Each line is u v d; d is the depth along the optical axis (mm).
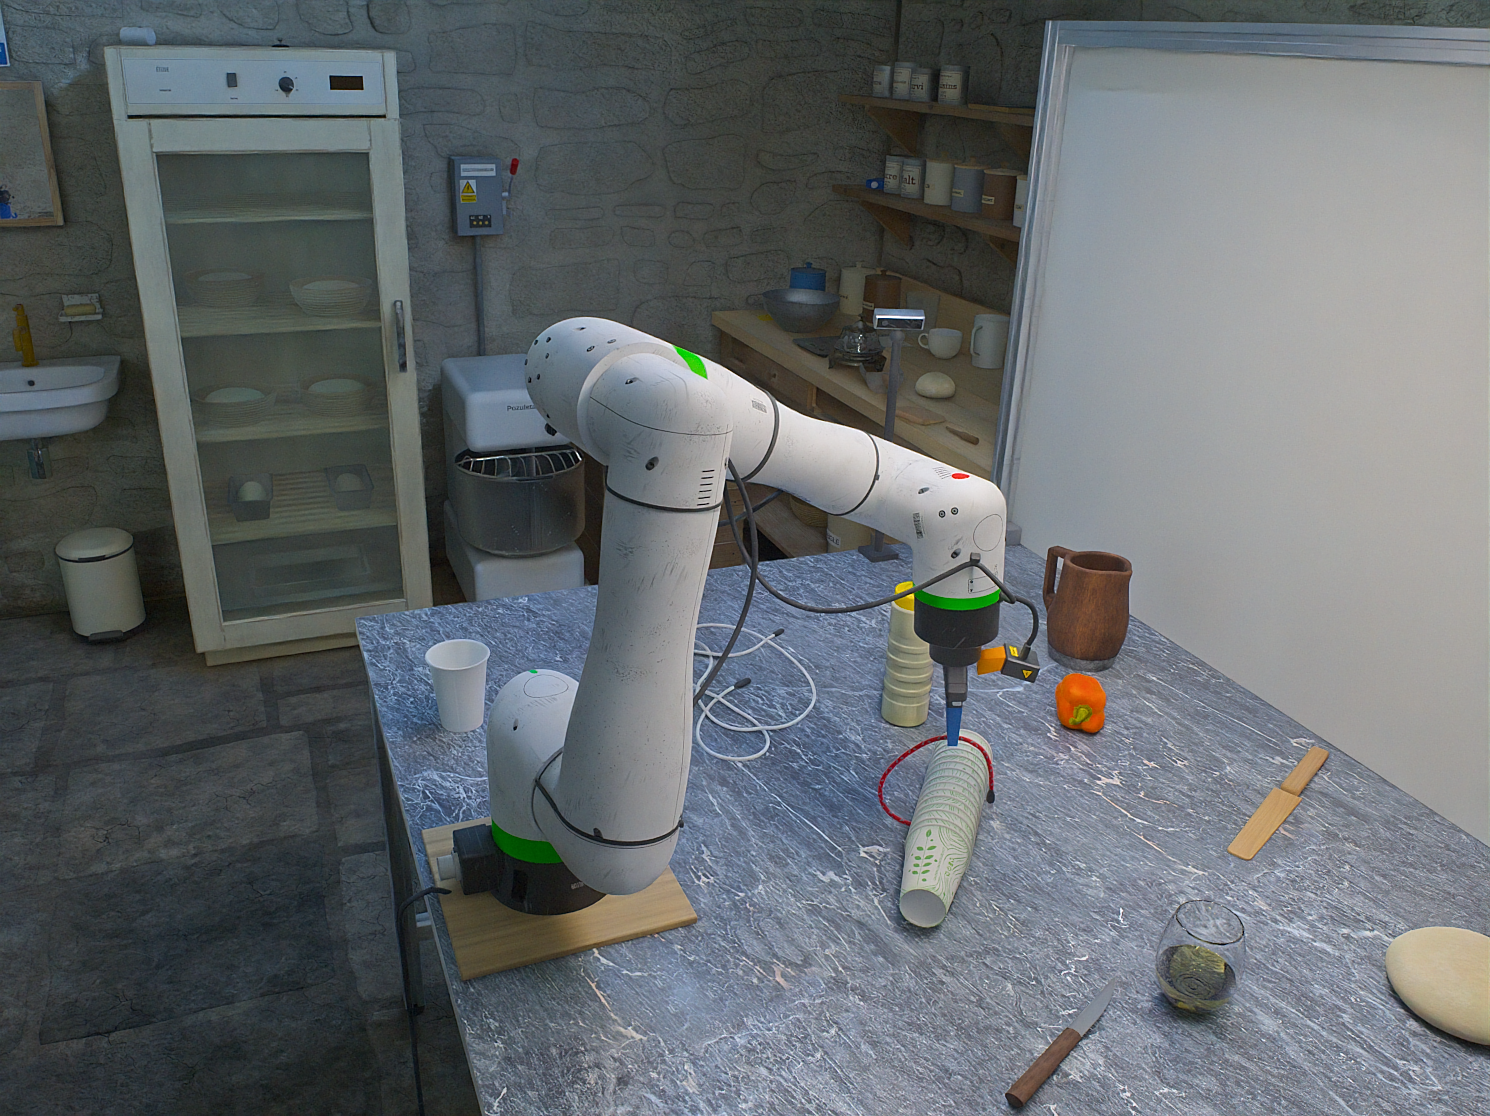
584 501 3726
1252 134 1729
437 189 3788
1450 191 1451
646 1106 1095
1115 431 2099
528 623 1996
